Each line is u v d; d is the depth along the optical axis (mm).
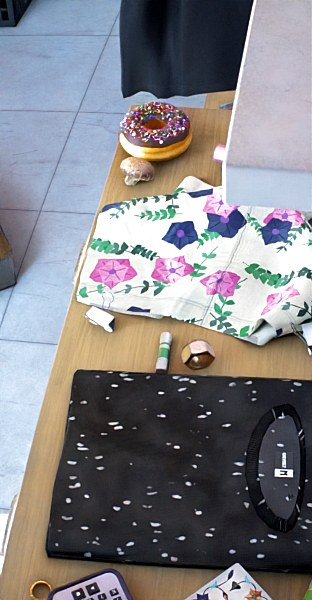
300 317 1036
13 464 1929
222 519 897
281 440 952
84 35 2967
